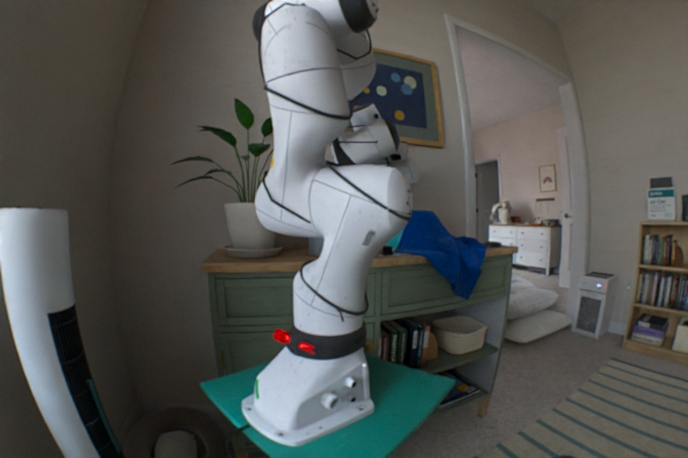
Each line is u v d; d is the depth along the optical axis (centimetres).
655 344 82.6
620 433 46.7
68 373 26.3
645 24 80.0
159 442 68.8
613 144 142.9
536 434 72.6
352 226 37.2
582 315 149.3
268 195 42.1
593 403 74.9
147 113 95.4
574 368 111.3
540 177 394.2
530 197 418.6
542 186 391.0
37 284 24.7
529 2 155.9
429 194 125.8
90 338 67.4
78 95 60.8
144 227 95.6
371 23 38.6
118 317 91.5
